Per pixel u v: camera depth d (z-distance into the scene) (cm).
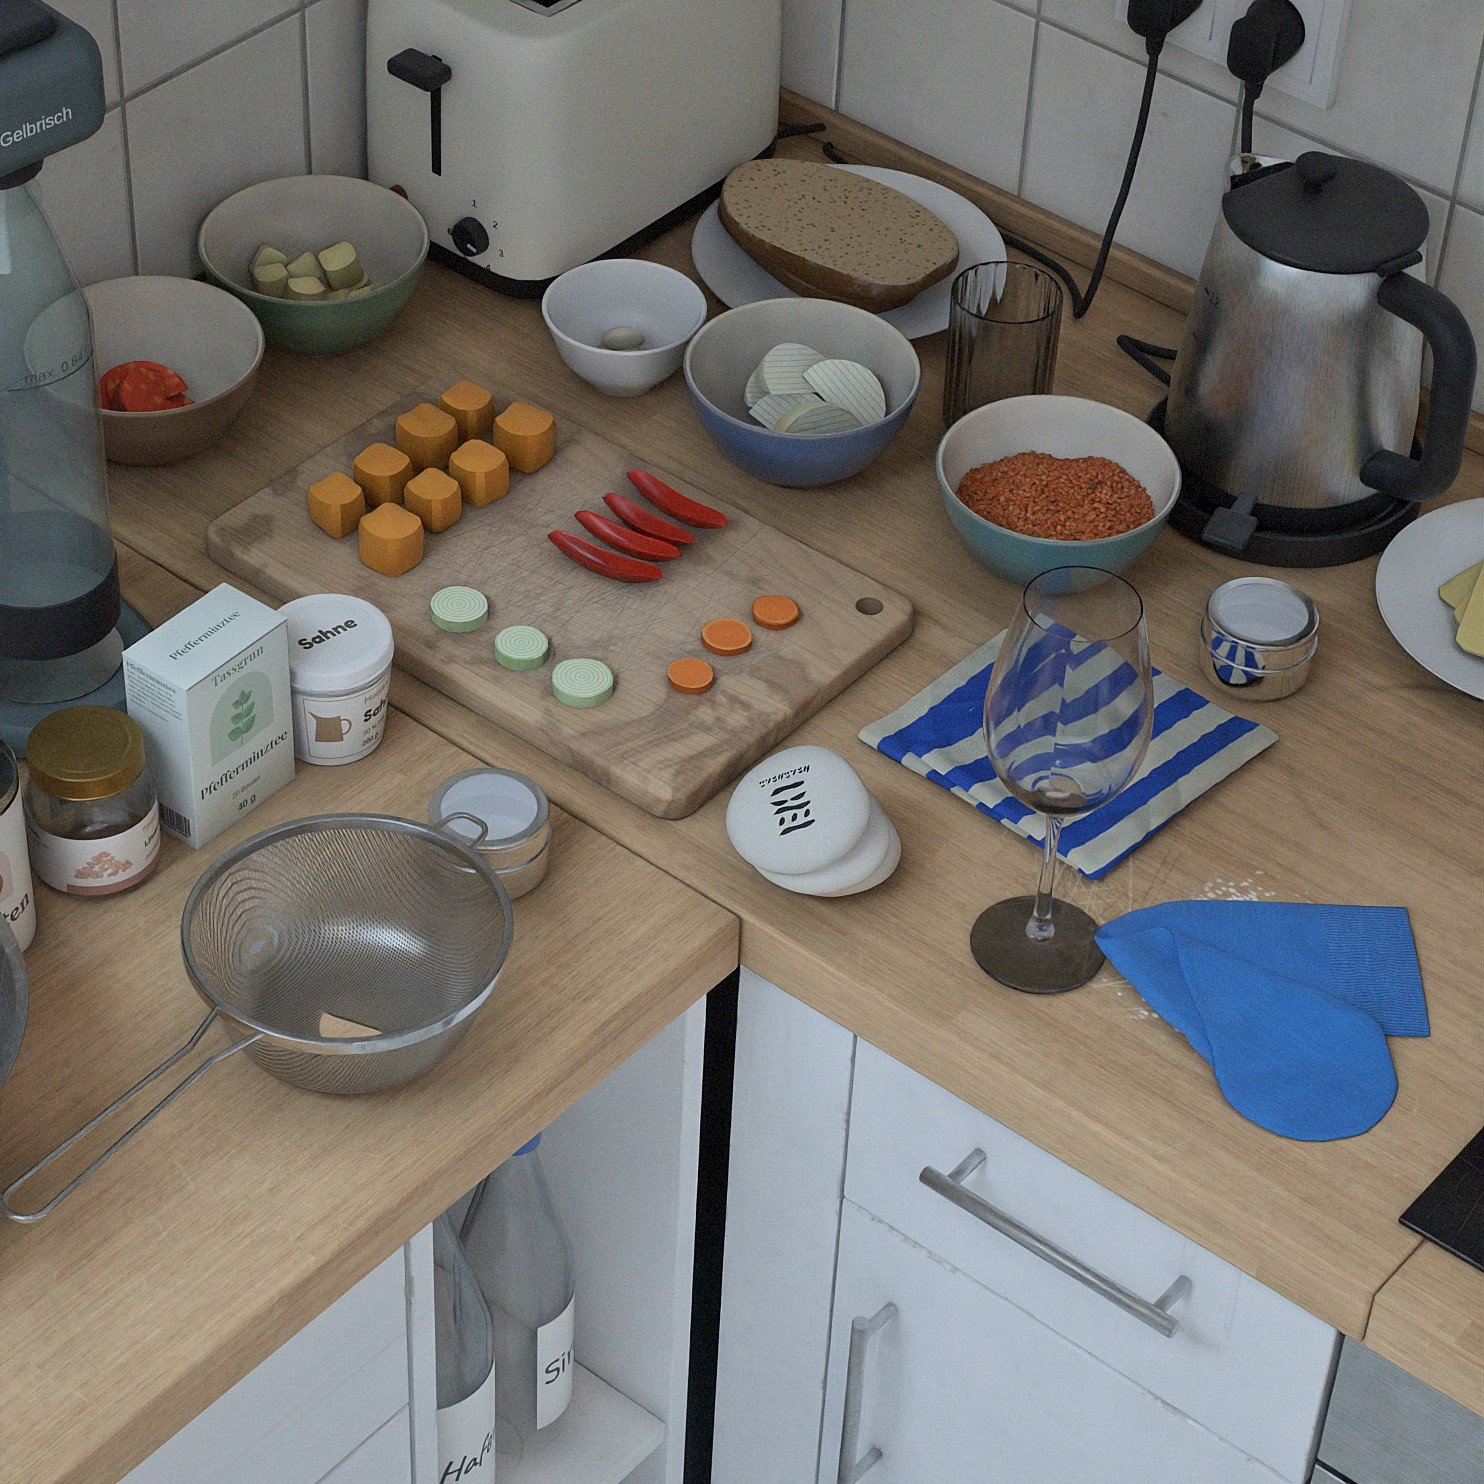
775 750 198.3
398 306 220.4
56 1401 163.4
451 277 230.5
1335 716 202.4
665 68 225.6
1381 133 215.3
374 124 227.8
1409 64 211.6
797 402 215.4
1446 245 216.4
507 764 196.5
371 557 205.0
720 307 229.3
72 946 184.8
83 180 216.5
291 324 217.8
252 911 187.2
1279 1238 173.9
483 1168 178.6
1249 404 207.4
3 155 172.1
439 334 225.8
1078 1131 179.6
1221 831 195.0
